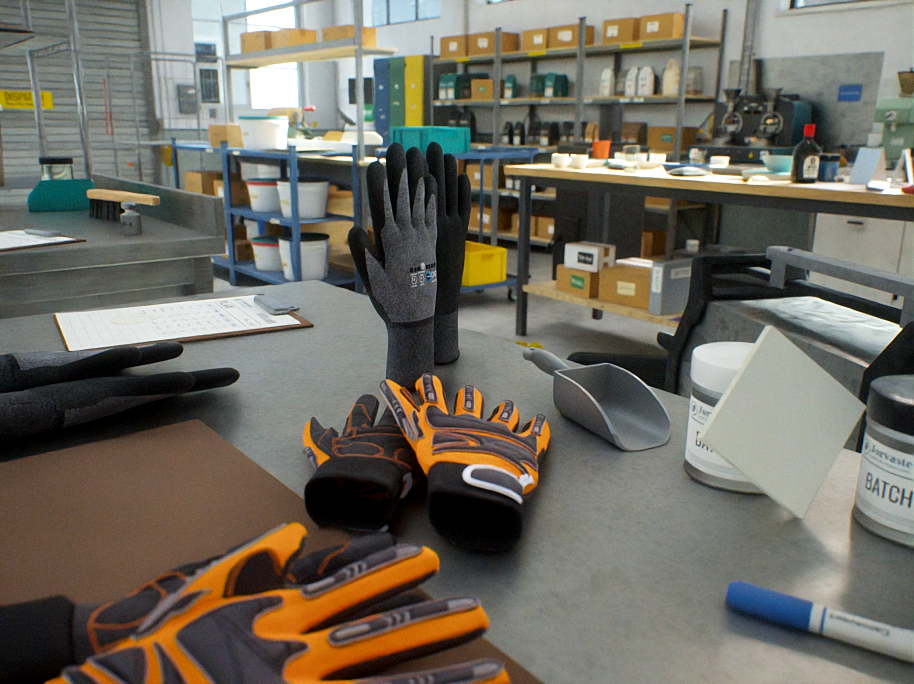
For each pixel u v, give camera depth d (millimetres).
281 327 1068
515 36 7190
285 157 4671
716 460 611
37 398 678
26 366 750
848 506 590
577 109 6348
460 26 7986
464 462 548
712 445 550
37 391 684
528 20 7245
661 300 3609
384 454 585
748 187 3072
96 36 8122
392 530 548
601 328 4536
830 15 5152
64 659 356
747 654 423
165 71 8371
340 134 5809
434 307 838
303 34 5476
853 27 5053
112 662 332
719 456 608
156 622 359
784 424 567
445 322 917
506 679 370
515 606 463
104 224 1815
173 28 8637
